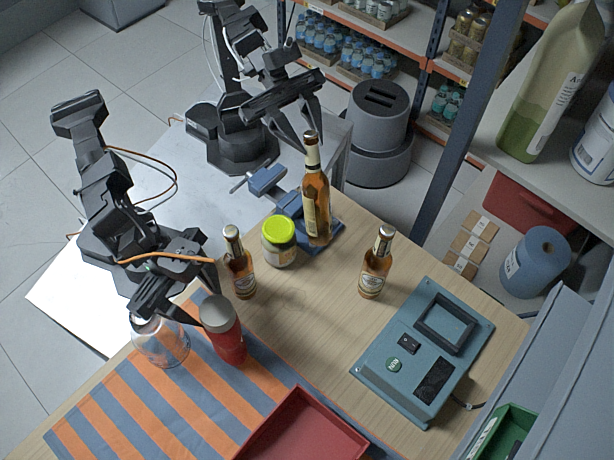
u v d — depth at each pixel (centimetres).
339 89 251.3
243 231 109.6
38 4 277.1
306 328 81.7
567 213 70.1
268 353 78.9
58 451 67.4
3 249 190.6
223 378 76.2
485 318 81.4
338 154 129.3
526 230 137.9
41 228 197.5
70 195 208.3
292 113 132.4
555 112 63.6
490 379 76.2
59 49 276.3
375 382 72.8
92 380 75.0
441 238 139.4
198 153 123.4
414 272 88.3
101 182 57.5
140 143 227.1
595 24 56.1
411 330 73.5
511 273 124.1
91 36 283.4
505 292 129.1
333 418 67.8
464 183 215.3
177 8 300.3
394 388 68.4
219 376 76.4
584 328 37.6
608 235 66.5
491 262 134.7
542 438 29.9
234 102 110.5
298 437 70.4
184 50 271.5
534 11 143.6
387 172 203.8
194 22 289.4
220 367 77.3
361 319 82.8
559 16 58.4
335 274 87.9
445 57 188.1
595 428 30.3
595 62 71.7
